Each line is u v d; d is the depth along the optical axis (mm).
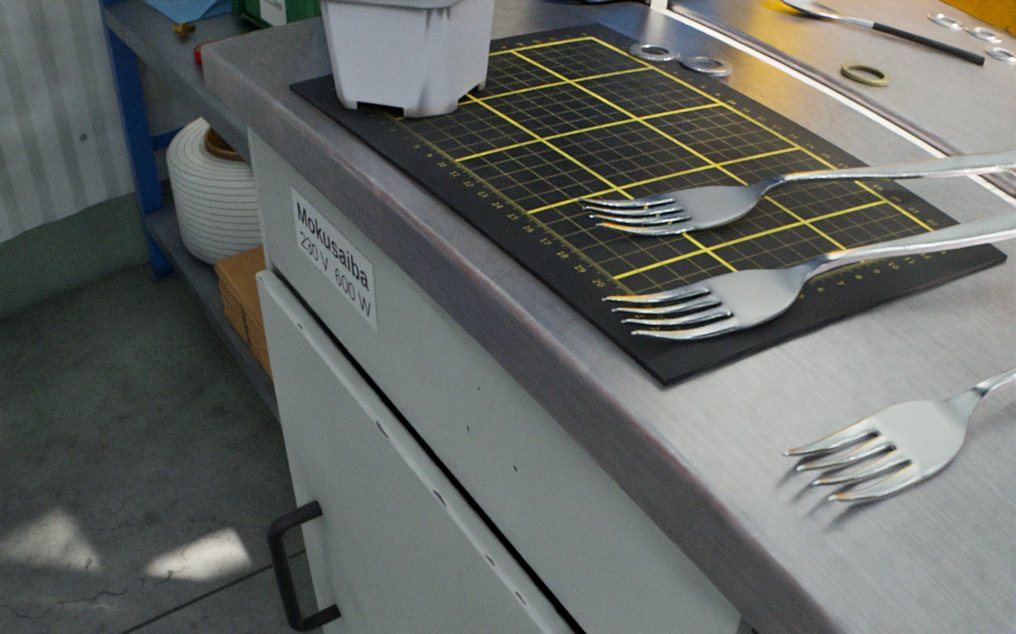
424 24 335
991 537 245
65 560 1253
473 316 319
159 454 1377
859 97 433
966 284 322
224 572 1249
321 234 467
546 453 364
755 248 319
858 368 285
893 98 432
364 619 700
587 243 315
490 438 402
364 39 348
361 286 451
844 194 351
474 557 445
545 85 400
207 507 1316
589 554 371
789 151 372
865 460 260
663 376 273
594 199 326
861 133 397
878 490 250
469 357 384
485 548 436
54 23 1246
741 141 374
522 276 305
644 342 282
